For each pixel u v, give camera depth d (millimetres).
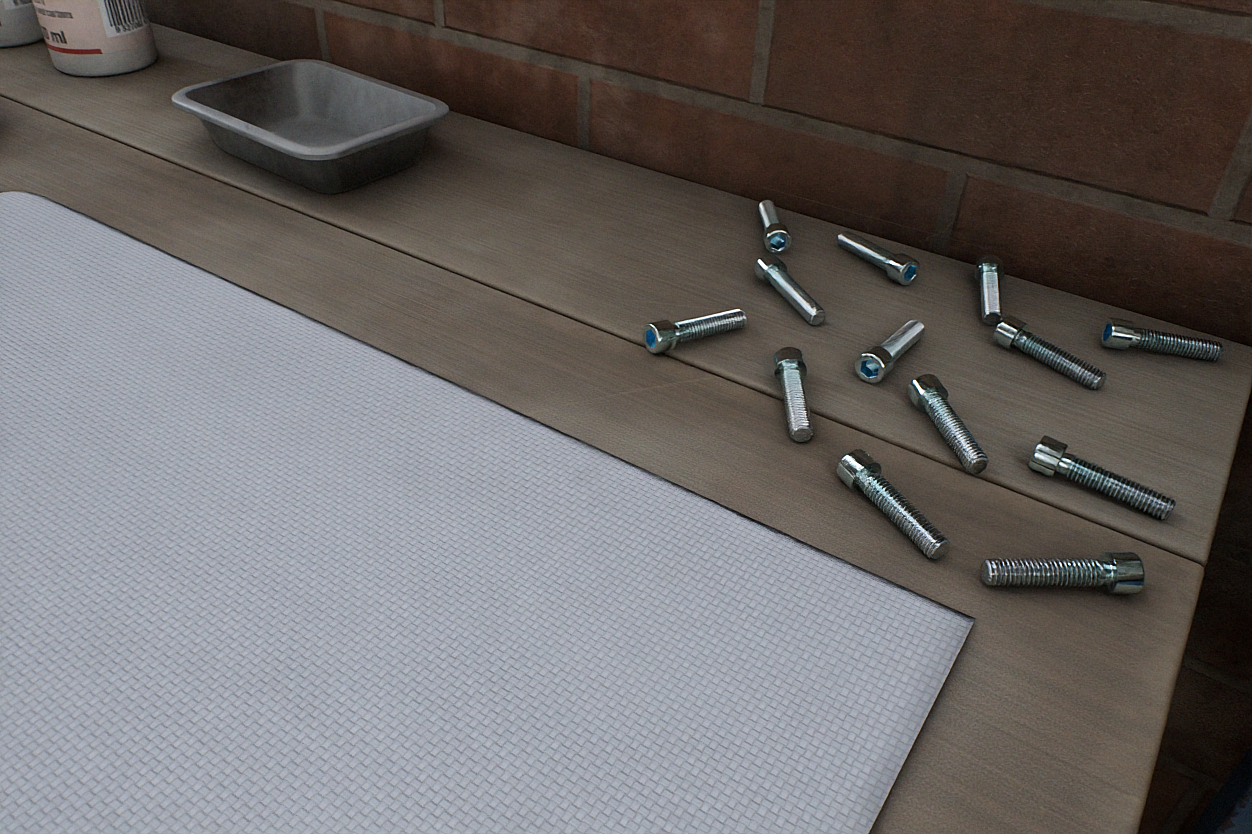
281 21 737
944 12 467
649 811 256
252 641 296
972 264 522
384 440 377
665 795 260
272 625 302
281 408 391
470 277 490
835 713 282
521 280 486
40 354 416
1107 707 290
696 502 355
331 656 293
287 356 422
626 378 420
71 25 681
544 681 288
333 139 623
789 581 325
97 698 278
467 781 261
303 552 327
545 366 426
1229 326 464
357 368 416
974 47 467
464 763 265
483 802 256
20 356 414
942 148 500
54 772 259
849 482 361
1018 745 278
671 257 512
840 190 544
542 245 518
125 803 253
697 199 571
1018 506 362
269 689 283
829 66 513
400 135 553
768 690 288
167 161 591
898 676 293
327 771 262
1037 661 303
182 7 796
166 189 558
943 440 392
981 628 313
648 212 555
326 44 721
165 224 523
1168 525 356
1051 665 302
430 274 488
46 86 688
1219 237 448
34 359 413
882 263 499
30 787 255
